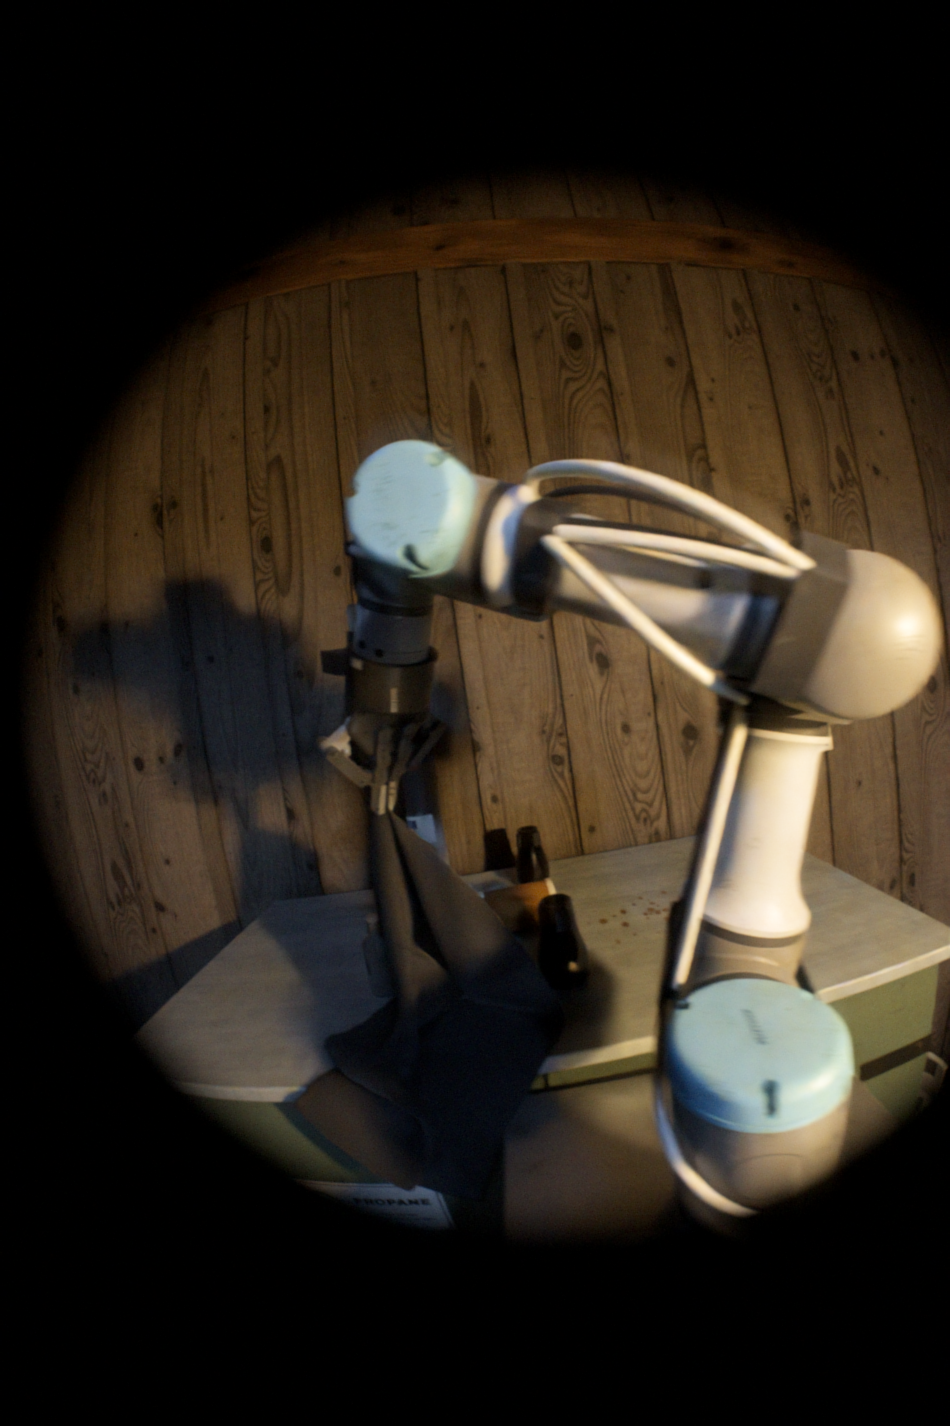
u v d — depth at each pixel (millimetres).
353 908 813
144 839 876
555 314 945
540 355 944
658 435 974
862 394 1028
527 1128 375
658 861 859
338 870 924
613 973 539
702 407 975
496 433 938
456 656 940
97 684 851
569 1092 413
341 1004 528
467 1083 394
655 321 968
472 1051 421
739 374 993
